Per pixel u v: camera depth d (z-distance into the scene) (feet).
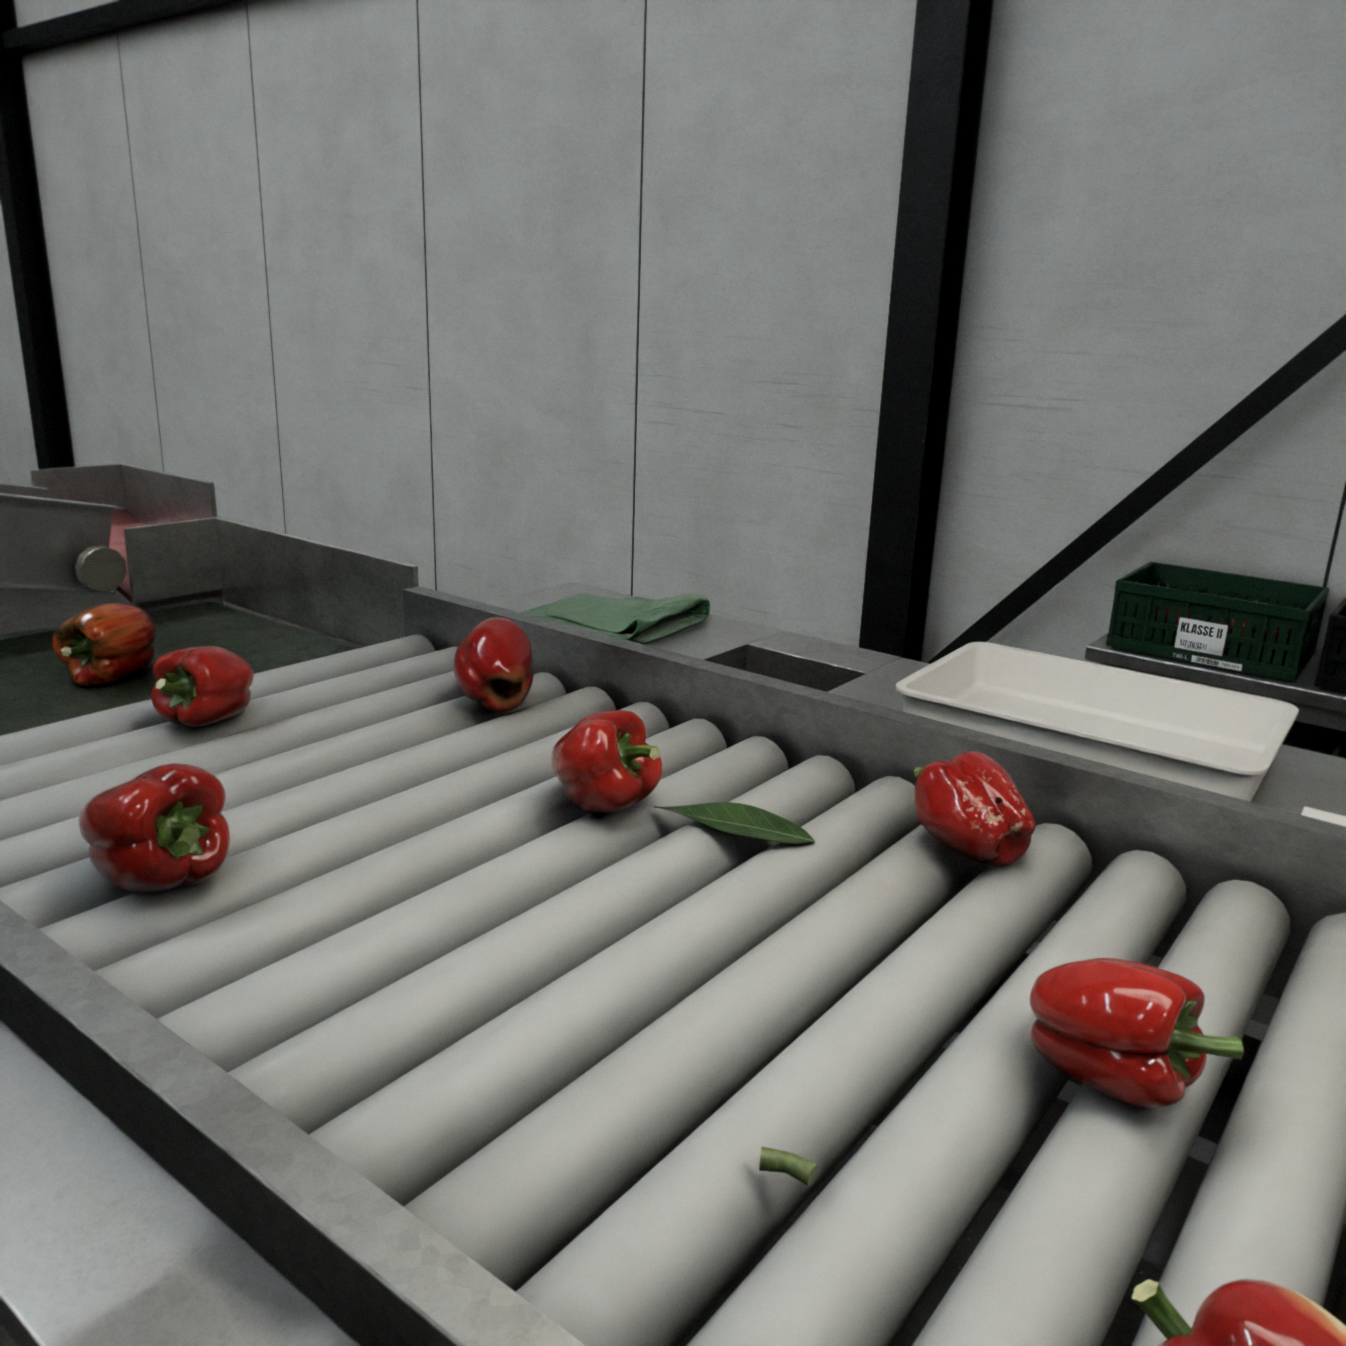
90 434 19.847
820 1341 1.391
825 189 10.184
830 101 9.967
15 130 18.752
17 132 18.782
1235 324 8.393
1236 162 8.156
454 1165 1.753
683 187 11.112
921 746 3.085
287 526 16.698
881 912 2.431
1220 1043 1.746
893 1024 2.026
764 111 10.386
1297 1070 1.921
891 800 2.976
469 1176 1.612
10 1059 1.784
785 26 10.071
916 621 10.550
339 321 14.879
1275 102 7.928
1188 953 2.283
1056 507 9.532
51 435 20.245
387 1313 1.424
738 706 3.451
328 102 14.050
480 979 2.117
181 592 5.149
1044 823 2.861
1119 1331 5.006
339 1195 1.371
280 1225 1.563
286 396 15.985
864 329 10.255
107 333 18.693
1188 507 8.883
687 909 2.363
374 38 13.300
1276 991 2.641
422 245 13.582
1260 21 7.876
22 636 4.609
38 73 18.198
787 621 11.506
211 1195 1.690
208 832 2.339
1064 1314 1.443
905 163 9.208
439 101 12.881
